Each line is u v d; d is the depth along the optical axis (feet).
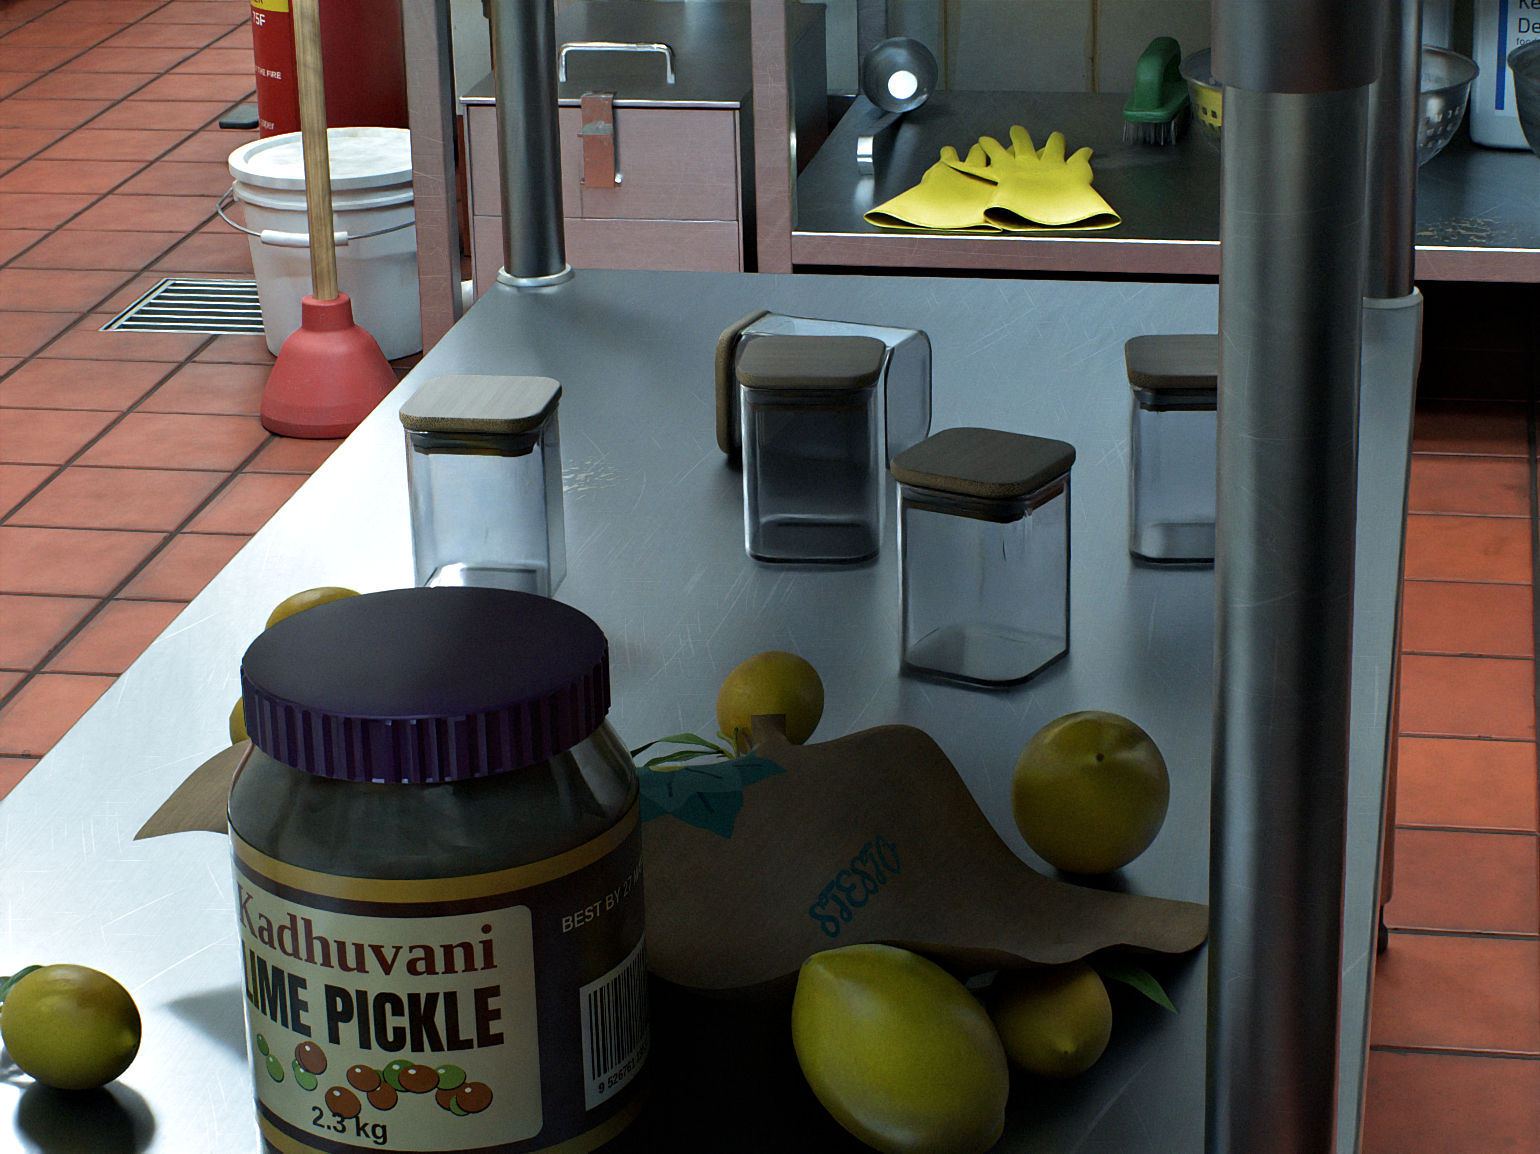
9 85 15.680
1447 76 10.639
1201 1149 3.866
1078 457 6.085
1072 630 5.327
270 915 3.661
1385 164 6.799
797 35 11.240
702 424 6.311
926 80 11.794
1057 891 4.459
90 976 4.022
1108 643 5.273
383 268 11.413
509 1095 3.671
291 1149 3.750
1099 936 4.329
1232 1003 3.331
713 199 10.503
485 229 10.665
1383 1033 7.060
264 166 11.487
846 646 5.290
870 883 4.200
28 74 15.886
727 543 5.726
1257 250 3.078
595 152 10.479
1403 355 6.591
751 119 10.580
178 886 4.565
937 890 4.290
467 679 3.632
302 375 10.812
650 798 4.202
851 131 11.539
